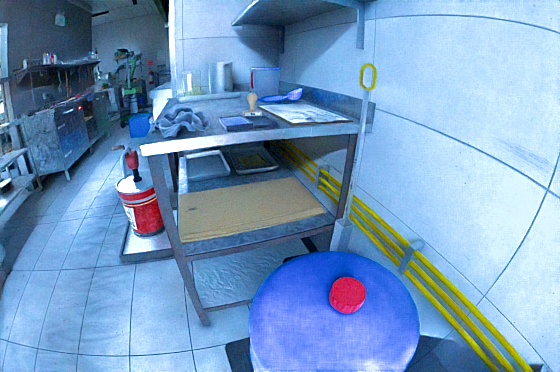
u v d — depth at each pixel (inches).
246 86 54.96
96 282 39.34
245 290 37.13
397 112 23.66
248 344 32.34
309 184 48.78
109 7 138.86
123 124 160.73
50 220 55.43
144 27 204.76
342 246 31.40
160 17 206.22
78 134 91.08
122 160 40.08
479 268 14.83
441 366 16.97
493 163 13.43
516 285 10.53
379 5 21.32
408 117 22.25
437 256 20.09
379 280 18.16
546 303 6.89
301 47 42.01
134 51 213.41
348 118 29.53
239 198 38.52
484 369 11.03
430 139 19.94
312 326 14.46
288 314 15.68
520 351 7.75
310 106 35.23
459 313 14.79
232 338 33.38
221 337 33.38
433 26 15.81
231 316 37.45
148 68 225.92
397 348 12.29
